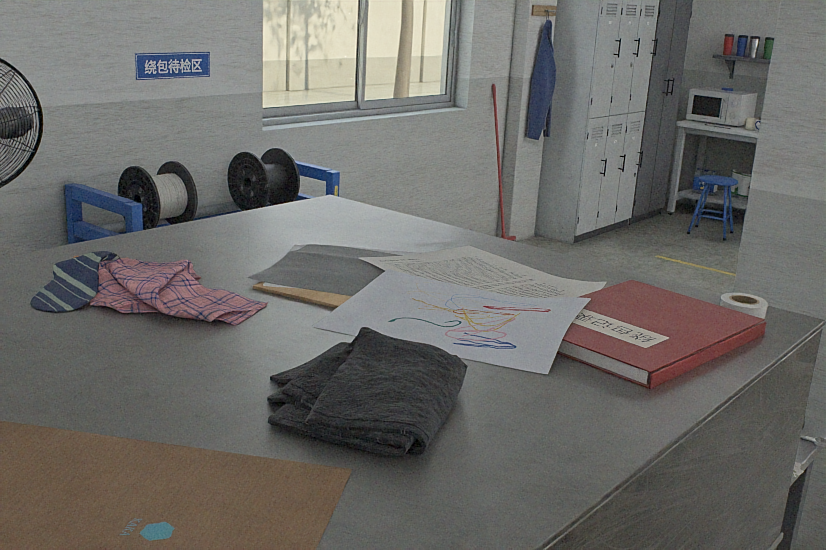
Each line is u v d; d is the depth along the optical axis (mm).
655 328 1058
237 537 649
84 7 3847
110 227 3992
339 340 1021
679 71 7493
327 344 1008
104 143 4076
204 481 718
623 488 765
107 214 4175
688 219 7811
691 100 7774
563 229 6828
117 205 3721
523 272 1306
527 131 6502
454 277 1239
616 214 7213
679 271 6286
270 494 706
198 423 813
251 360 954
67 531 643
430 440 790
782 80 2838
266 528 662
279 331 1037
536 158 6720
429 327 1063
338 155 5264
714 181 7118
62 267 1176
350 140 5311
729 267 6453
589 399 908
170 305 1076
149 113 4220
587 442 820
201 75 4391
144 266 1206
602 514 742
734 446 991
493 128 6410
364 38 5371
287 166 4504
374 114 5580
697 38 8040
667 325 1070
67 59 3844
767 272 2992
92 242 1331
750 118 7447
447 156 6073
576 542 714
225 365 938
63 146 3926
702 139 8114
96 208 4124
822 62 2753
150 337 998
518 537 671
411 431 770
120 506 678
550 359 981
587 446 813
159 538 642
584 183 6682
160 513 672
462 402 886
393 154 5640
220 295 1118
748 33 7751
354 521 679
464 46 6026
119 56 4030
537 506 713
